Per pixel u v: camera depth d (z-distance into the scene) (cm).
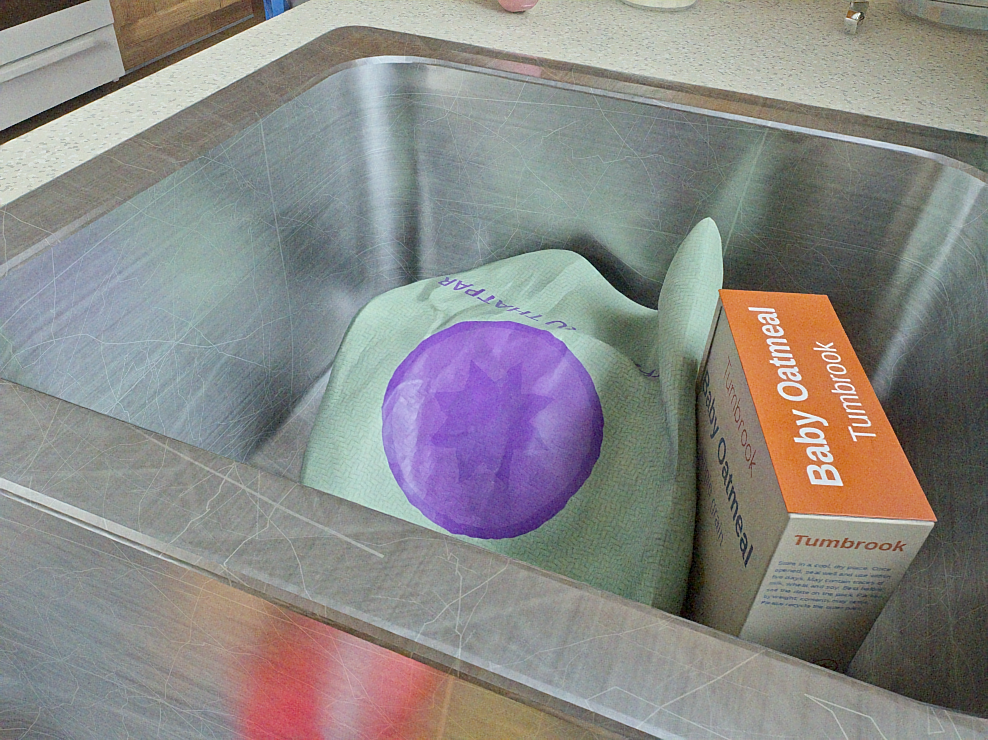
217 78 47.6
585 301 50.1
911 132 45.2
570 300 49.6
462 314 47.0
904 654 33.9
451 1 61.7
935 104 49.5
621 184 50.8
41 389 33.8
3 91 233.1
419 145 54.4
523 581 21.1
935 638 31.4
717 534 33.8
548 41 55.4
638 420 43.0
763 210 48.3
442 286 50.4
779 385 30.9
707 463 36.0
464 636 19.8
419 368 45.3
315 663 21.5
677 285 42.1
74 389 35.7
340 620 20.2
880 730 18.4
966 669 28.0
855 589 28.5
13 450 23.9
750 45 56.7
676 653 19.7
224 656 23.3
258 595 20.8
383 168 55.0
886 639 36.6
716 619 33.3
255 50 51.5
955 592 31.0
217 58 50.1
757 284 51.0
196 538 21.7
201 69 48.6
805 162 46.0
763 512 28.4
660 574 35.1
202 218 41.1
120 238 36.3
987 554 29.4
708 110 46.6
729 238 50.0
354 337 47.4
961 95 50.9
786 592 28.8
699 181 48.8
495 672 19.1
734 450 32.2
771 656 19.7
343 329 57.5
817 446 28.4
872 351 49.7
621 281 54.5
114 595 23.8
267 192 45.6
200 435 44.8
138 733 29.2
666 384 38.6
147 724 28.4
